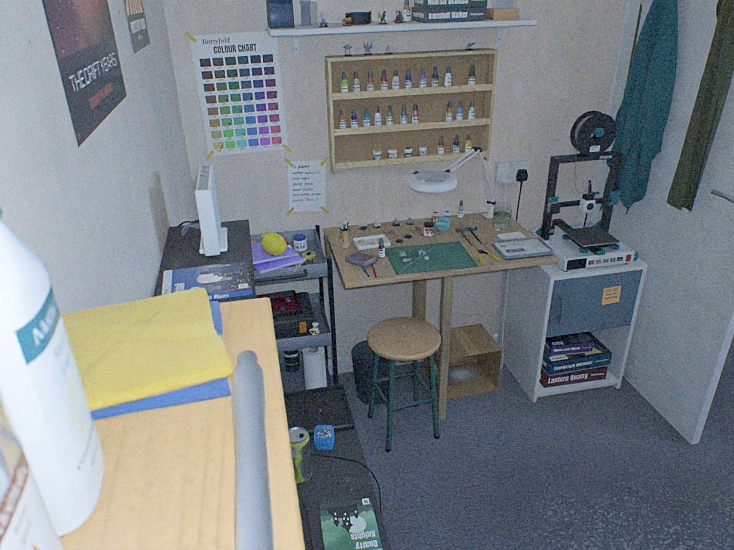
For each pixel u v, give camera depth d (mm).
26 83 602
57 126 686
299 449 1462
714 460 2228
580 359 2516
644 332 2492
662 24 2089
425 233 2323
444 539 1945
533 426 2414
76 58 797
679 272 2243
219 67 2064
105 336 513
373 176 2367
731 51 1829
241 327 563
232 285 1160
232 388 481
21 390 306
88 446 367
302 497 1485
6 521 239
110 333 517
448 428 2414
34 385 311
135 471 402
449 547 1918
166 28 1953
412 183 2036
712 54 1859
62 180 681
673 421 2375
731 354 2828
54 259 624
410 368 2783
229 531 357
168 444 425
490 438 2358
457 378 2699
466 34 2190
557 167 2267
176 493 384
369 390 2512
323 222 2413
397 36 2142
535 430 2393
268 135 2206
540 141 2450
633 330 2565
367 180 2370
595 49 2320
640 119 2210
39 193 602
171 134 1755
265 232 2380
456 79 2253
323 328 2334
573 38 2281
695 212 2126
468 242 2267
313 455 1613
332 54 2123
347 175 2343
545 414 2477
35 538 264
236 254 1321
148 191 1246
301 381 2495
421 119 2295
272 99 2151
